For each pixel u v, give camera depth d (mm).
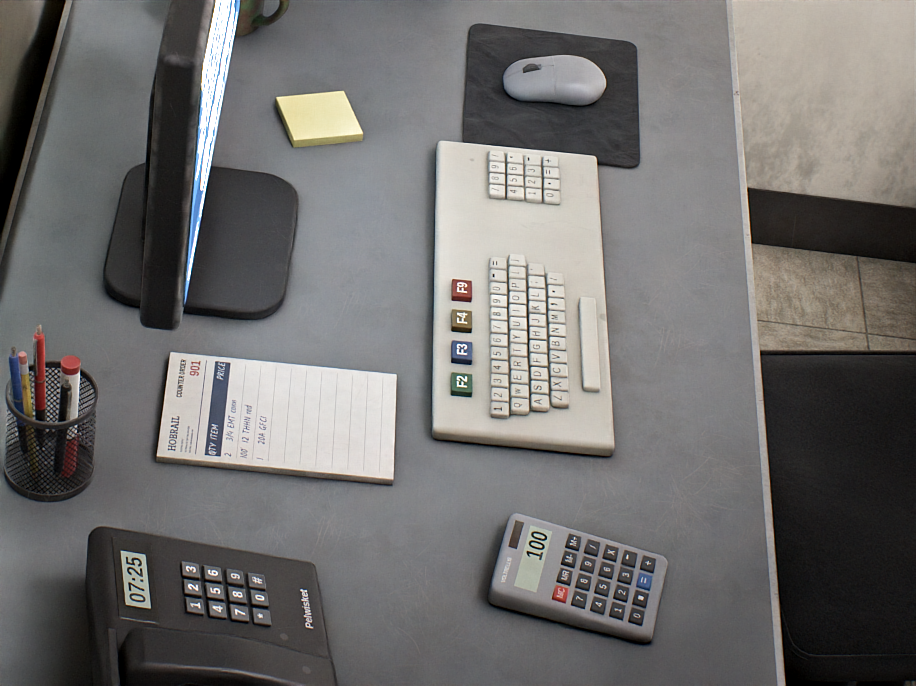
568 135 2858
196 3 2294
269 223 2682
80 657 2229
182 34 2255
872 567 2762
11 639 2238
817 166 3823
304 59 2934
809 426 2940
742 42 3706
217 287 2597
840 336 3764
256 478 2414
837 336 3763
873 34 3679
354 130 2823
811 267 3881
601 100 2914
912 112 3752
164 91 2247
